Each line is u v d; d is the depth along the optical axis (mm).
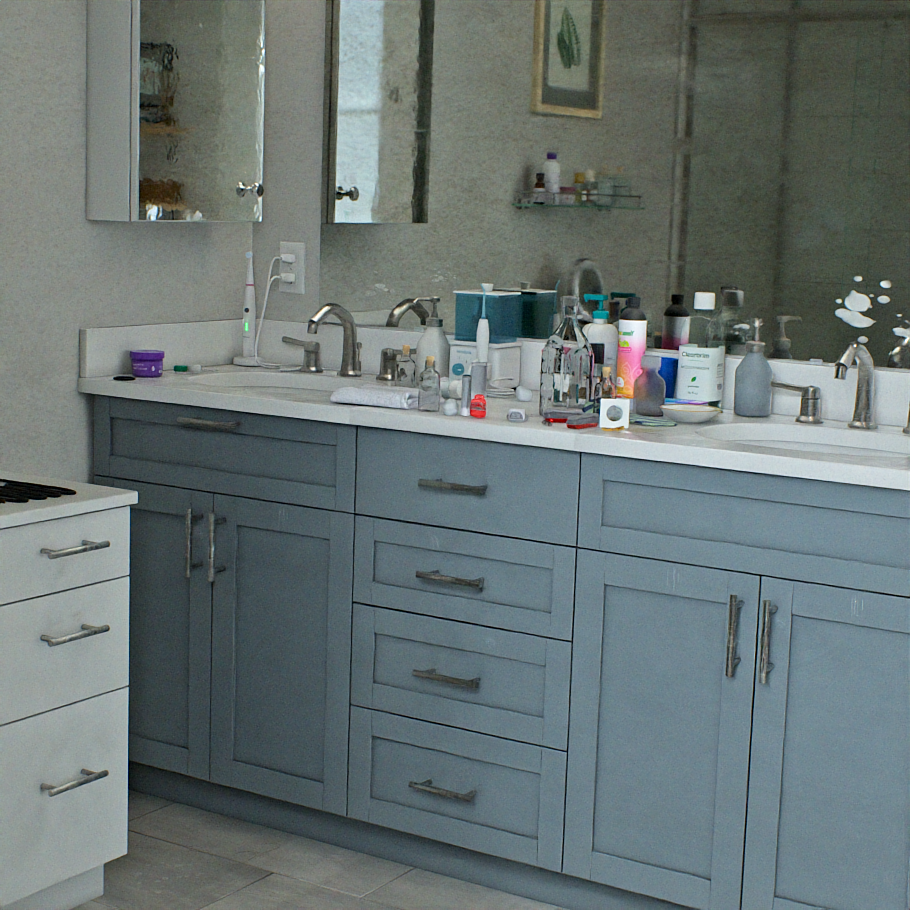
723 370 3391
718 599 2919
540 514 3083
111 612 3095
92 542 3001
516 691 3158
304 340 3959
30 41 3400
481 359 3548
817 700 2853
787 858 2911
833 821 2861
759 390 3311
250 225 4026
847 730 2831
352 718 3350
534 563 3101
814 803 2875
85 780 3020
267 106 3973
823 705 2849
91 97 3532
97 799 3116
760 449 2883
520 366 3669
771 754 2898
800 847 2896
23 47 3387
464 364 3608
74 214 3549
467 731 3214
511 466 3104
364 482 3277
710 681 2951
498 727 3177
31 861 2991
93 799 3107
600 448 2979
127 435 3591
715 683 2947
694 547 2933
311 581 3378
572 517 3050
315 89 3898
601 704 3068
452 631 3208
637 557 2992
